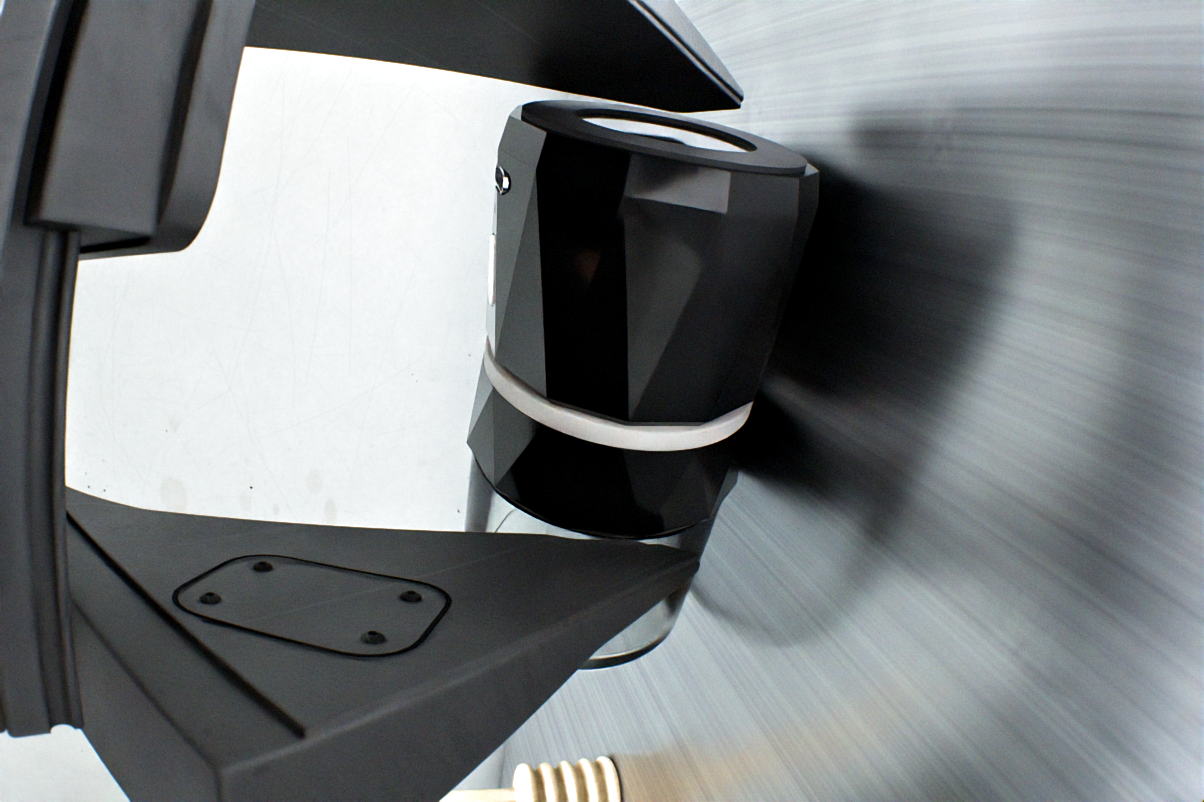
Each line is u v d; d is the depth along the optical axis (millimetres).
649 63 91
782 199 85
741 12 120
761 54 114
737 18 122
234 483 277
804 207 89
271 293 261
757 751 105
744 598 117
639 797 153
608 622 83
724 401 98
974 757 58
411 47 96
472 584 85
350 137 251
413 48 97
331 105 247
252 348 265
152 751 52
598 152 83
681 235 83
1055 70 52
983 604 62
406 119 253
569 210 87
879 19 81
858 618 85
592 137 84
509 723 70
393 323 271
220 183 247
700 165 81
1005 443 62
